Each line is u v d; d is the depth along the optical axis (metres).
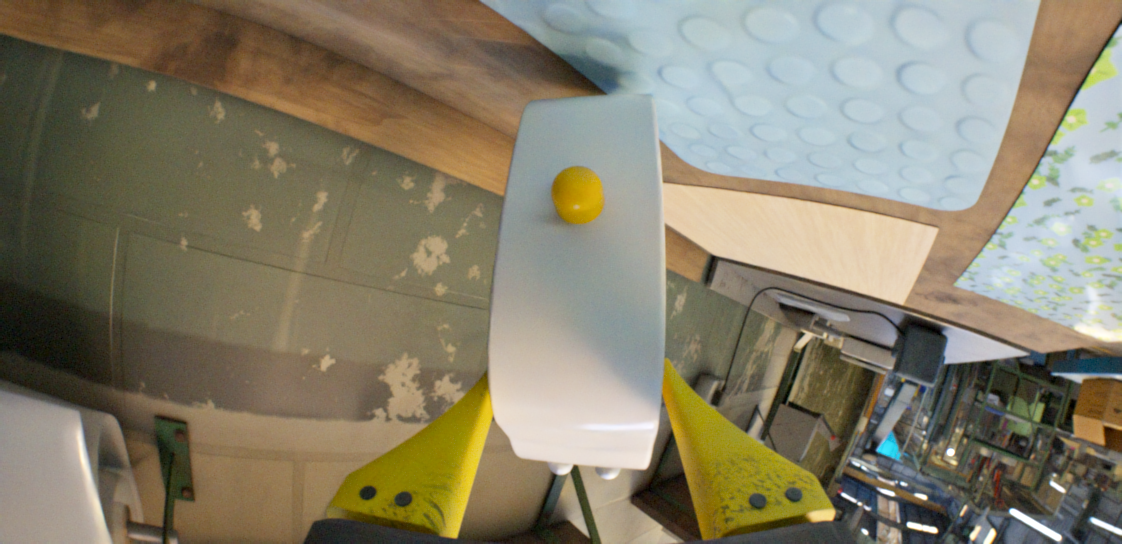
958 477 4.311
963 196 0.125
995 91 0.058
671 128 0.228
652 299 0.115
